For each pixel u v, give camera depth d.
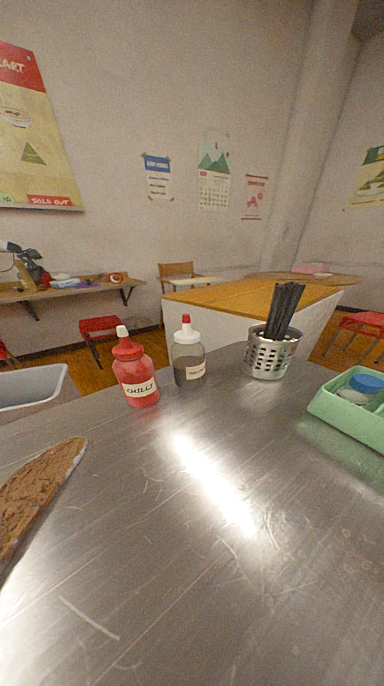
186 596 0.162
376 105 1.802
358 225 2.242
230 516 0.209
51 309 1.646
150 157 1.418
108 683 0.131
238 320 0.759
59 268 1.514
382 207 2.043
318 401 0.305
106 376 1.518
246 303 0.835
